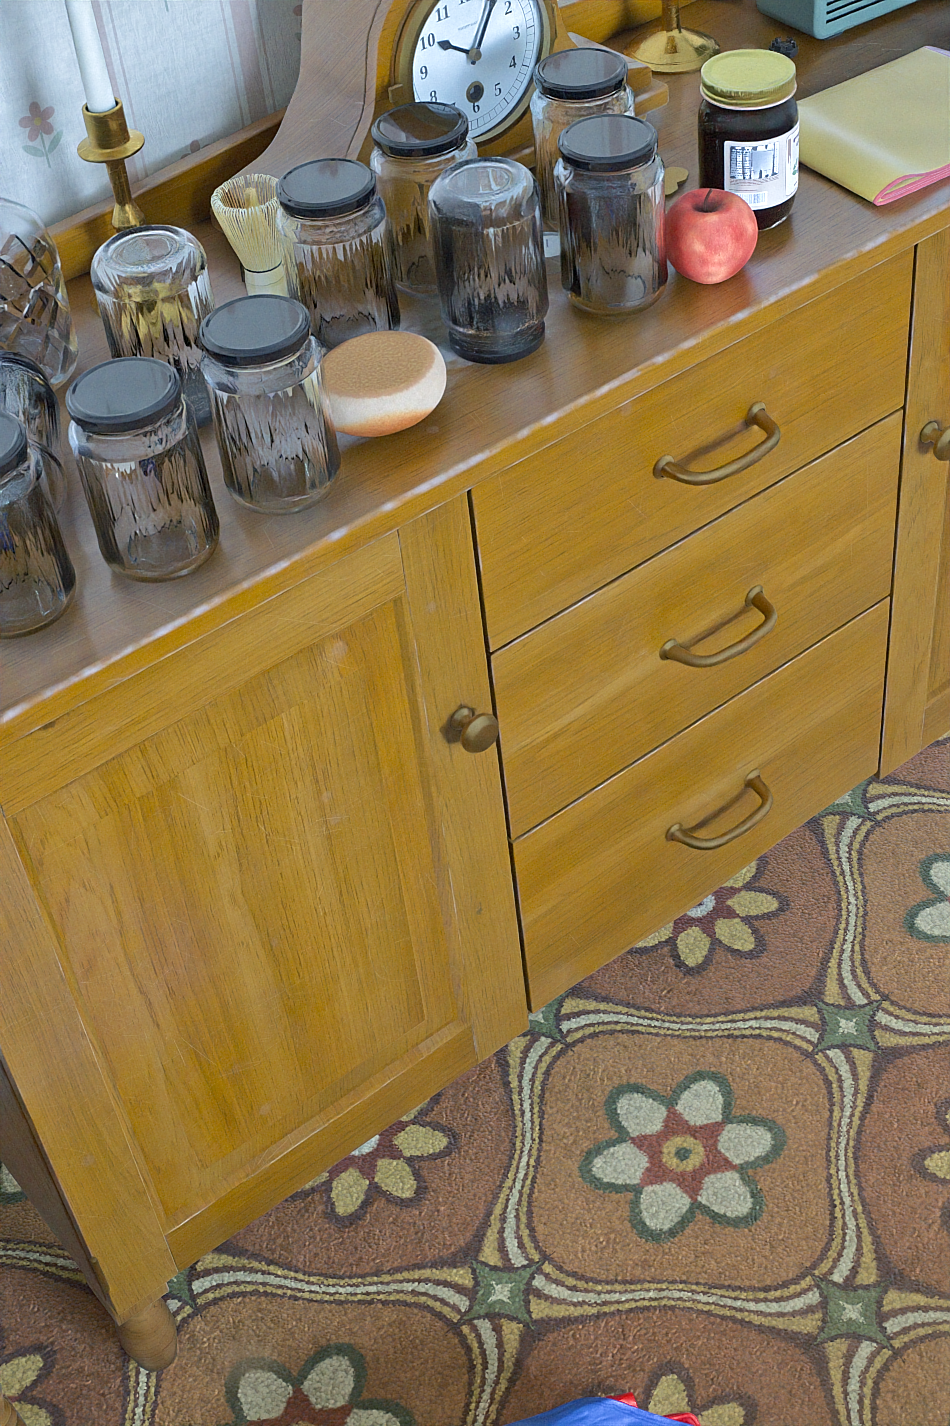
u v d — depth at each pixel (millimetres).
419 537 1380
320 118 1548
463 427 1382
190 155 1608
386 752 1484
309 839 1476
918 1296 1773
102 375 1225
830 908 2115
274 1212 1900
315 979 1571
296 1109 1651
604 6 1789
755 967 2066
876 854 2165
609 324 1462
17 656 1244
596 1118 1946
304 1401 1752
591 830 1713
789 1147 1901
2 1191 1944
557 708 1588
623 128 1400
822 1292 1785
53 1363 1801
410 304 1507
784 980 2050
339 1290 1831
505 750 1573
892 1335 1747
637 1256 1830
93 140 1448
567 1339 1774
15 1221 1917
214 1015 1513
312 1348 1790
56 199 1580
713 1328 1769
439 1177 1912
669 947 2096
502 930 1705
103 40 1533
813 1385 1720
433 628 1440
